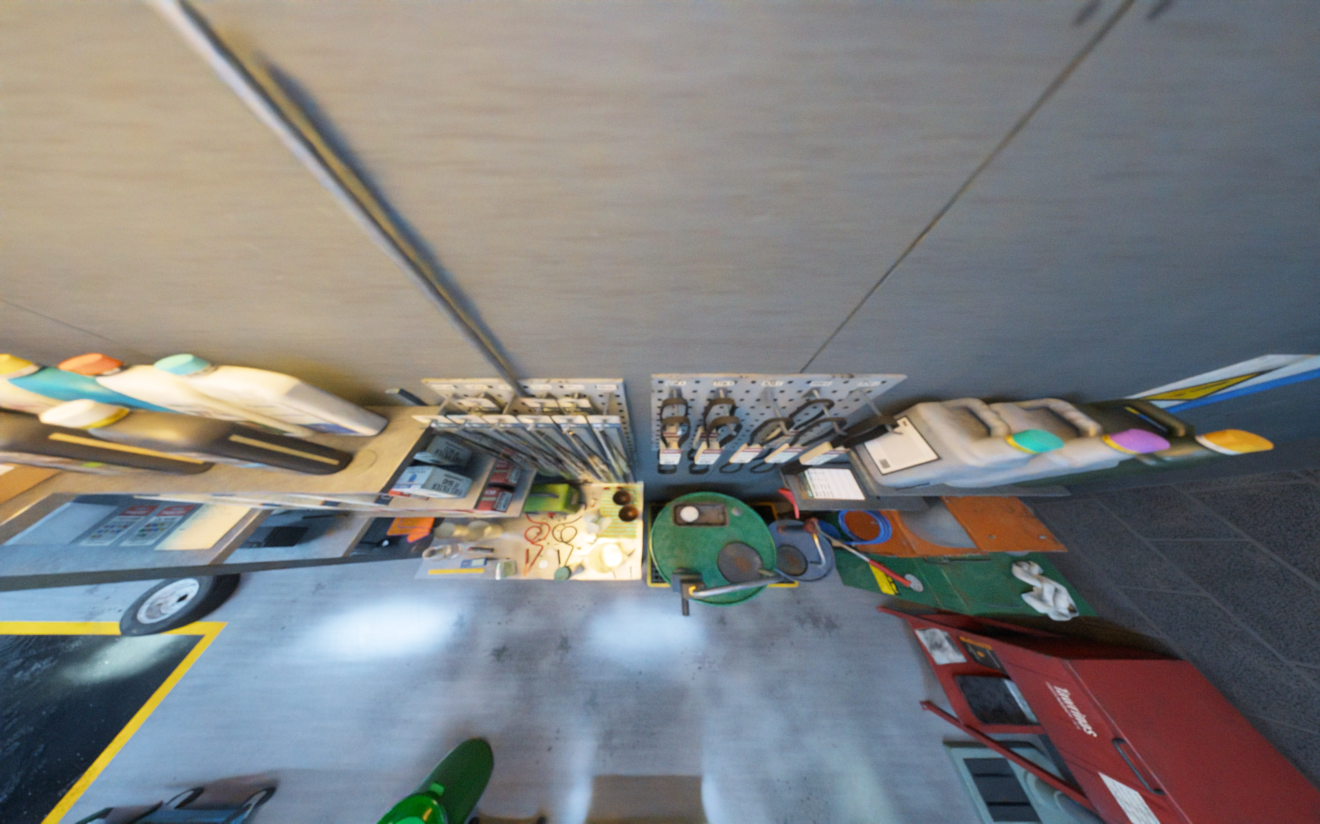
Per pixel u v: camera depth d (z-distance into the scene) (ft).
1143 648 3.548
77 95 0.611
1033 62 0.566
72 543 2.175
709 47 0.550
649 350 1.433
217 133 0.668
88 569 2.049
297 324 1.264
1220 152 0.697
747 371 1.610
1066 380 1.693
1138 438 1.268
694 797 4.106
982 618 4.944
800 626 5.500
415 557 3.889
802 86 0.597
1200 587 3.187
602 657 5.180
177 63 0.570
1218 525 3.082
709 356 1.479
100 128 0.660
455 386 1.705
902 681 4.959
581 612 5.656
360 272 1.016
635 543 4.105
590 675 5.011
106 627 5.485
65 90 0.604
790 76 0.584
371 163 0.721
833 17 0.518
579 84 0.595
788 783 4.193
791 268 0.998
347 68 0.575
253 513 2.343
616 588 5.947
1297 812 2.431
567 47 0.550
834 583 6.013
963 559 3.956
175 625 5.272
